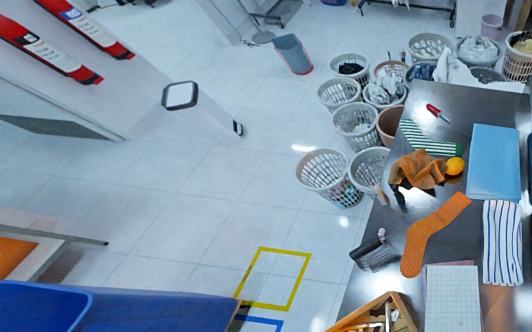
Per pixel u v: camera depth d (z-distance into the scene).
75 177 1.670
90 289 0.781
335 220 1.622
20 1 1.298
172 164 1.761
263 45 2.504
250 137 1.919
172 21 2.621
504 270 0.662
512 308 0.626
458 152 0.860
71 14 1.396
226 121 1.787
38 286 0.706
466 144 0.886
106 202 1.595
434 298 0.623
